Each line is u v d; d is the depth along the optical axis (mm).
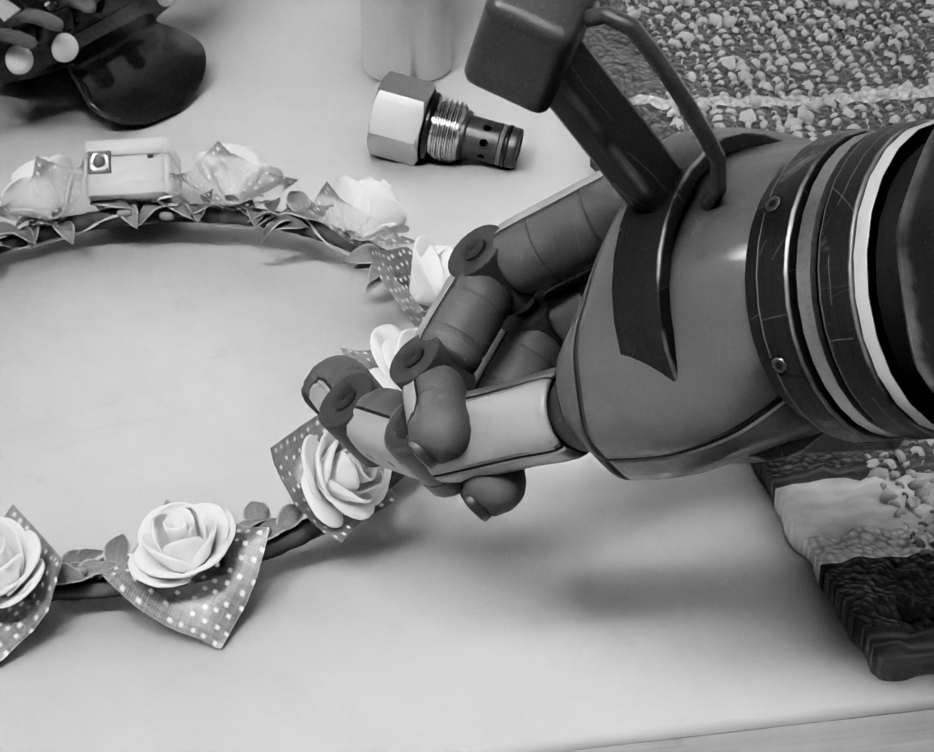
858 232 467
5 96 819
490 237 560
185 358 696
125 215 732
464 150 775
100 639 600
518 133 773
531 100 482
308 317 713
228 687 586
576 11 467
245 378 688
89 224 735
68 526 636
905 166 472
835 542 622
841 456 649
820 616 606
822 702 581
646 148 496
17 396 682
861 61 826
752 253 486
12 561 586
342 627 603
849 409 484
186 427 670
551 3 467
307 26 859
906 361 469
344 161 784
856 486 639
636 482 650
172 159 739
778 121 792
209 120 806
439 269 669
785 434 502
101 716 578
